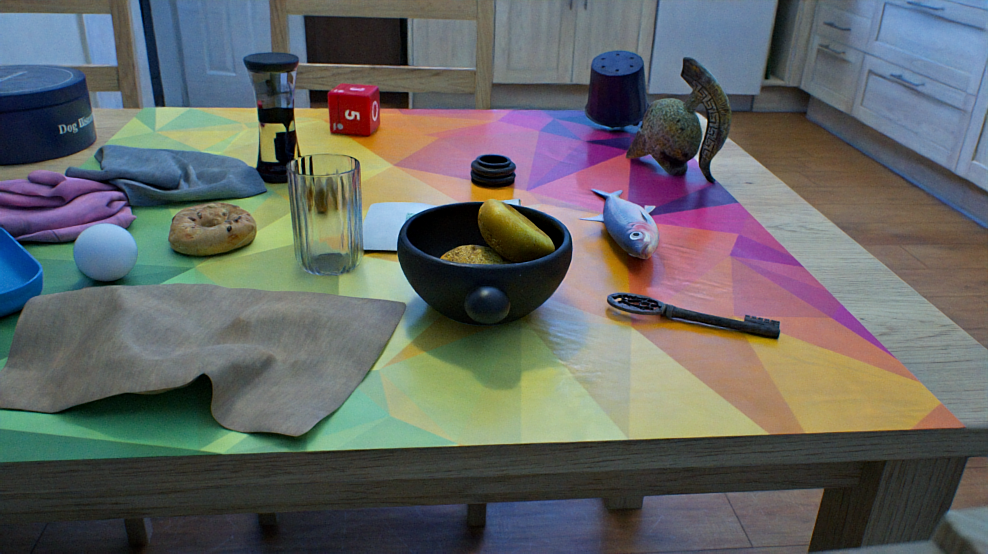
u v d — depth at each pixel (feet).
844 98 12.558
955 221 9.948
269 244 2.707
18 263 2.465
